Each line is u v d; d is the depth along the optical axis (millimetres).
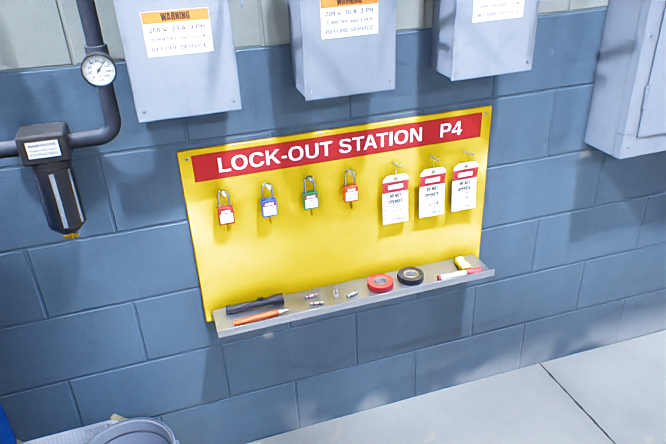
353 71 1344
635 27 1540
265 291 1669
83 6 1164
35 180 1294
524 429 1919
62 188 1282
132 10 1155
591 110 1742
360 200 1633
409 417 1979
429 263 1806
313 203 1554
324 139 1520
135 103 1232
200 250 1552
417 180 1662
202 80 1251
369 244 1707
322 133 1512
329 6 1264
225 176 1482
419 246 1765
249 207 1540
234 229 1555
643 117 1627
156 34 1186
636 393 2038
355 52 1326
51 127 1258
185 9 1182
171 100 1250
